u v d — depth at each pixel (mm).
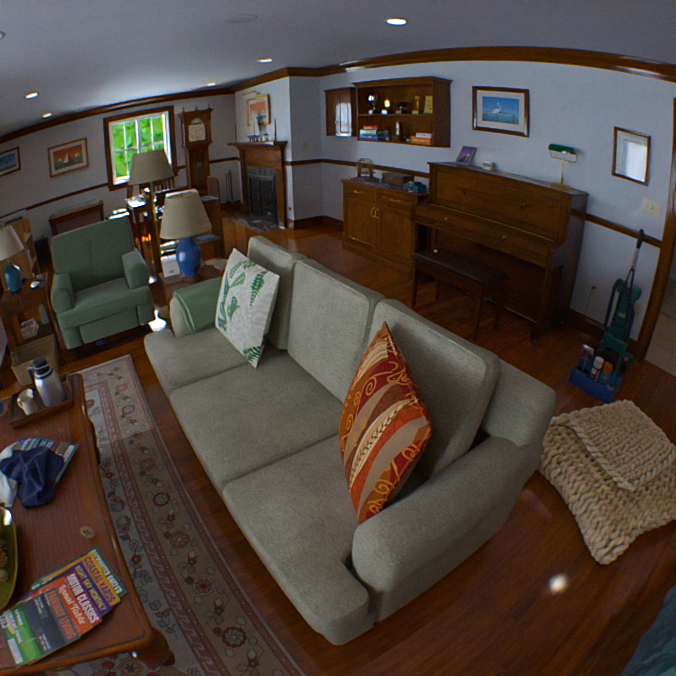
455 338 1194
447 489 1016
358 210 4504
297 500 1212
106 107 5145
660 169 1978
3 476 1083
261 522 1147
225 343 2070
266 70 4680
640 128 1984
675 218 1999
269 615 1235
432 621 1183
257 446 1442
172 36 2219
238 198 7420
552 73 2411
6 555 794
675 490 1296
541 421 1107
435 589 1314
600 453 1561
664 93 1664
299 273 1767
